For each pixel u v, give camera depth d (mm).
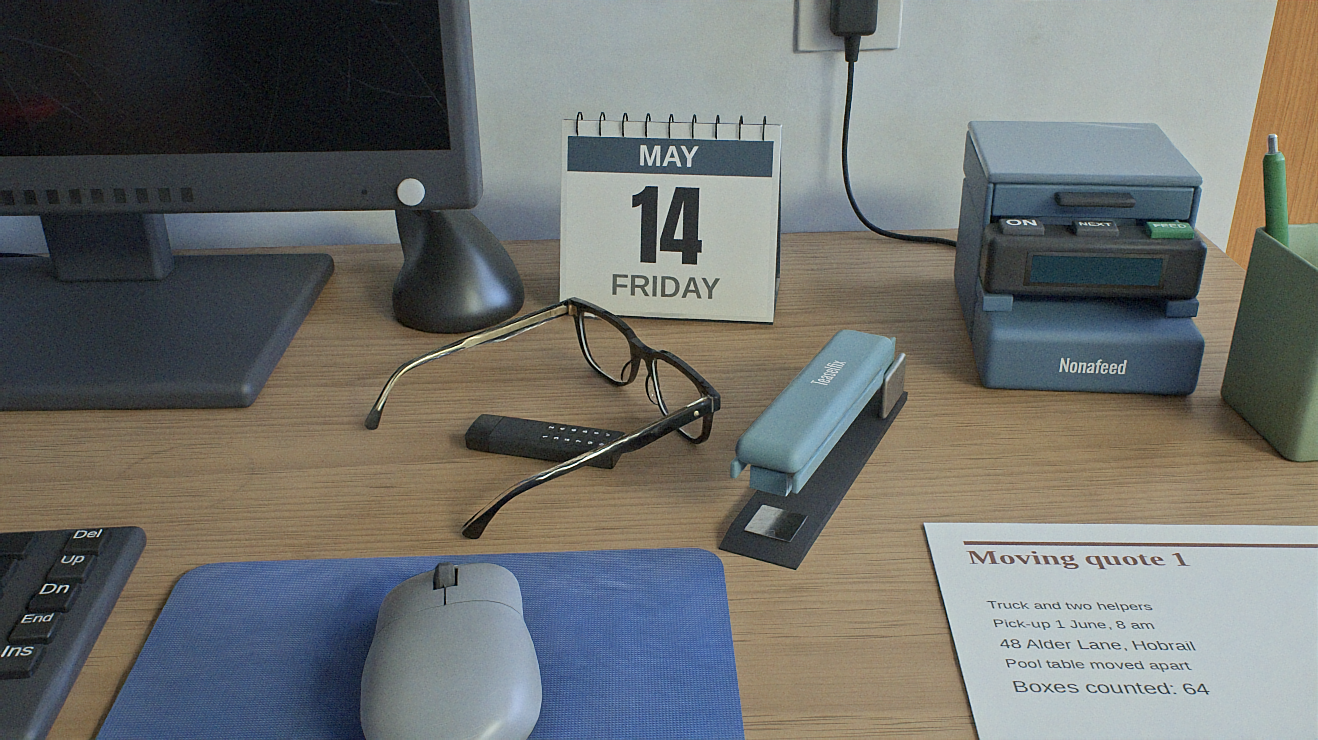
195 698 458
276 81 637
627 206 738
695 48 840
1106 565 525
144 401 656
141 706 455
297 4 622
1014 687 459
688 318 749
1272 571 519
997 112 867
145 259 770
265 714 450
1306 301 573
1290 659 470
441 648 424
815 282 799
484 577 467
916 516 562
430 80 637
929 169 885
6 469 611
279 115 644
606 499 579
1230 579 515
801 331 735
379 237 896
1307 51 859
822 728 444
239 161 655
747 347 717
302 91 639
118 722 447
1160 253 644
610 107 857
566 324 749
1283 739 434
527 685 419
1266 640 480
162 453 622
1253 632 485
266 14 624
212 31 628
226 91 640
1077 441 618
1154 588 510
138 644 492
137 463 614
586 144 735
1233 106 871
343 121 645
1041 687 459
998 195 669
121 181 659
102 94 641
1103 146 703
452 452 619
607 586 513
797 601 509
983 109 866
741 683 466
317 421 649
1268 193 598
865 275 808
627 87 851
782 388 672
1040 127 738
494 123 860
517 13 826
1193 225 665
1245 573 518
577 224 745
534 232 898
